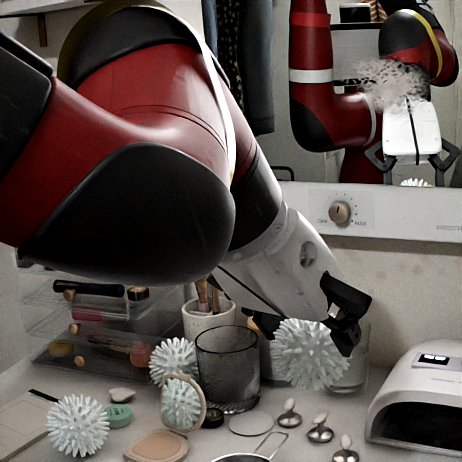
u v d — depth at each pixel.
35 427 0.847
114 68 0.370
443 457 0.727
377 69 0.795
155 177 0.290
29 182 0.262
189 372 0.894
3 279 1.258
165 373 0.892
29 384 0.977
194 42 0.395
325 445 0.781
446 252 0.875
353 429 0.807
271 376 0.930
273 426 0.832
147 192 0.288
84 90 0.382
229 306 0.990
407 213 0.837
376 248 0.917
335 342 0.583
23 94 0.250
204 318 0.935
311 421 0.835
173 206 0.299
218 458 0.724
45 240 0.280
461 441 0.742
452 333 0.904
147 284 0.332
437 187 0.810
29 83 0.252
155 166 0.290
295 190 0.895
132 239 0.295
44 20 1.037
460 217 0.808
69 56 0.418
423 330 0.922
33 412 0.884
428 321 0.914
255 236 0.482
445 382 0.725
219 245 0.331
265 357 0.928
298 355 0.609
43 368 1.026
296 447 0.783
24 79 0.251
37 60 0.266
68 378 0.991
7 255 1.233
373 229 0.864
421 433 0.770
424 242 0.884
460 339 0.901
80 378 0.989
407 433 0.774
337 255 0.946
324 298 0.538
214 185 0.320
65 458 0.789
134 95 0.343
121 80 0.357
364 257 0.929
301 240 0.508
